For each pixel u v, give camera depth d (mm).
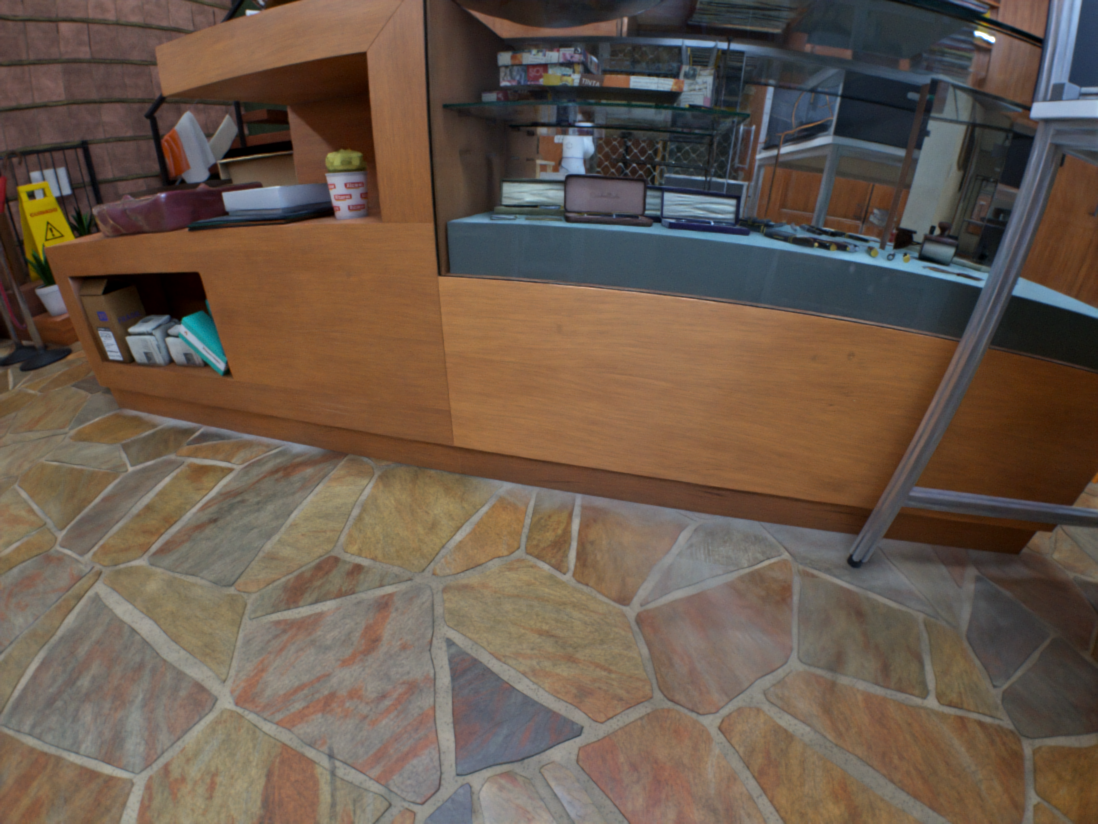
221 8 3012
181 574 767
